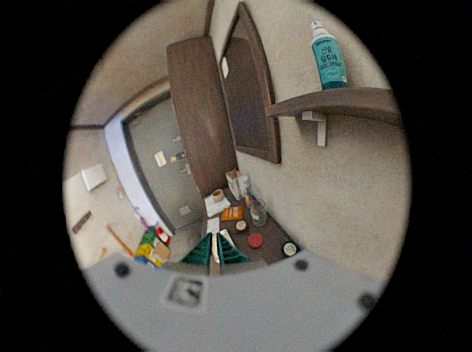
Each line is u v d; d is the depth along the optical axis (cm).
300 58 8.0
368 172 5.3
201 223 167.1
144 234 101.9
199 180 71.4
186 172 136.1
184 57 31.4
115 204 59.4
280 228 38.2
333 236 13.7
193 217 167.7
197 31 22.9
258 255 30.9
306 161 19.1
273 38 8.6
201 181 72.3
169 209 143.3
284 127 22.2
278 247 31.2
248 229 42.8
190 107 50.2
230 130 66.7
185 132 55.4
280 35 6.9
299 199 24.9
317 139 14.3
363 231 6.0
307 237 23.6
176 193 140.1
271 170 36.0
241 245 36.4
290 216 31.2
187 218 163.3
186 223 166.2
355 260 6.3
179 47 25.0
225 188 81.9
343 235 10.9
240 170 78.3
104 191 42.1
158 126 95.0
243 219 48.9
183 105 47.8
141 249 82.2
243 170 70.7
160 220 127.2
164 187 128.3
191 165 65.3
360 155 6.3
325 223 16.3
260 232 39.7
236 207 56.7
